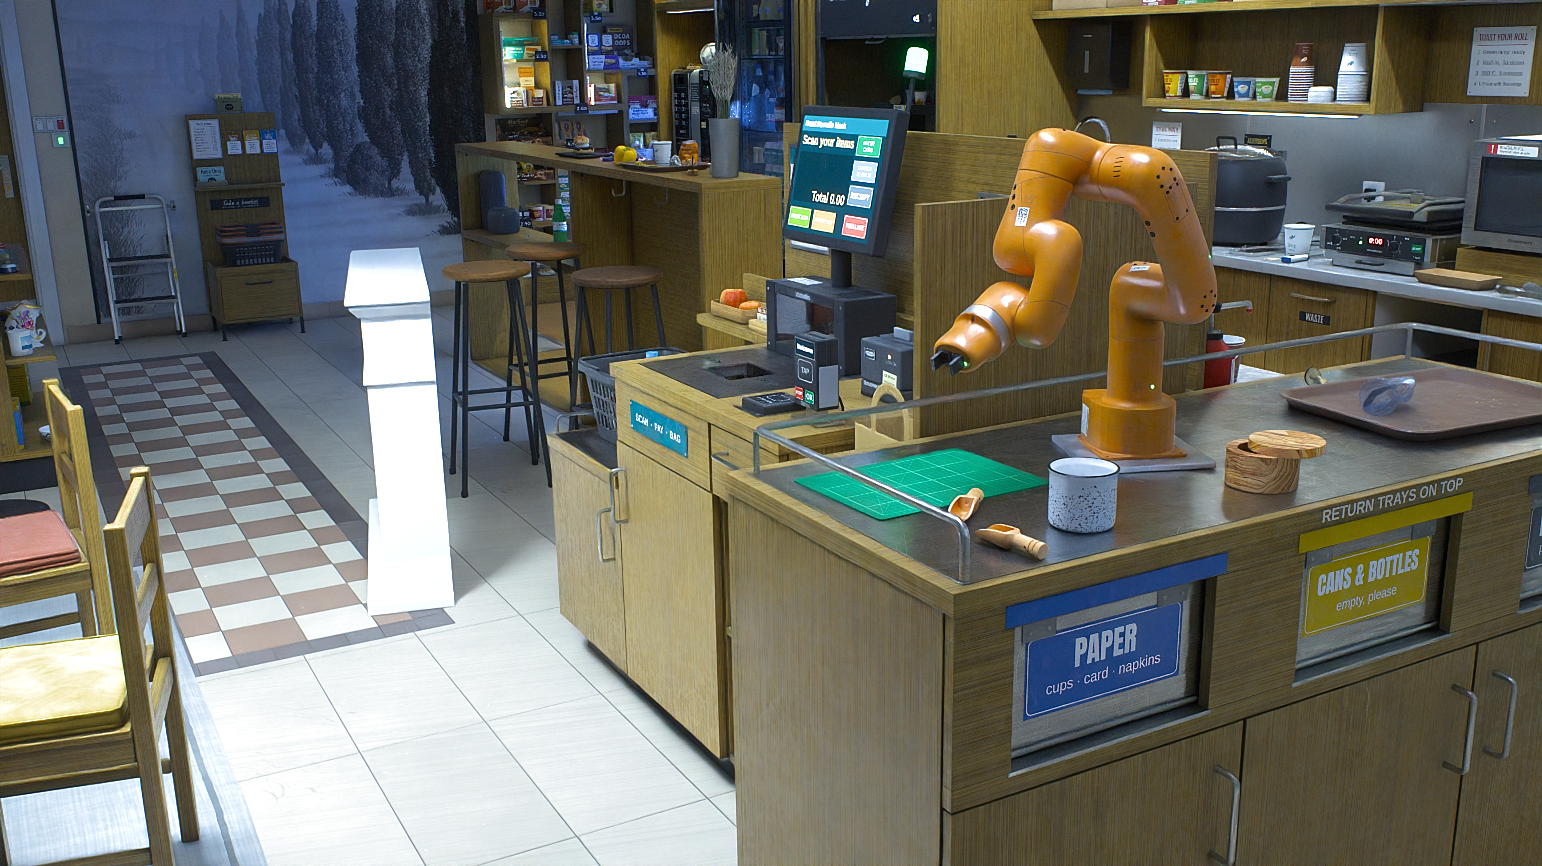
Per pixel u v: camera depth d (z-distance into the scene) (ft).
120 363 25.632
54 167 26.694
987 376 7.584
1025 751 5.775
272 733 11.453
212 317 28.435
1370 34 15.757
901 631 5.696
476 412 21.640
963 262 7.340
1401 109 15.147
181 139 27.647
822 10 21.307
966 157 9.985
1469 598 6.957
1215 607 6.066
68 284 27.246
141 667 8.276
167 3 27.009
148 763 8.426
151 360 25.842
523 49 29.656
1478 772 7.336
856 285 11.501
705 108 25.233
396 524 13.773
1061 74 19.797
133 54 26.919
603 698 11.965
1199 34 17.923
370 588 14.167
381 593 14.029
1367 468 6.752
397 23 29.138
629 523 11.078
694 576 10.119
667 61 26.595
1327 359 14.529
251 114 27.897
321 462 19.114
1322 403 7.929
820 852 6.602
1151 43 17.672
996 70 19.248
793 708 6.636
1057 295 6.189
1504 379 8.153
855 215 10.328
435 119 29.942
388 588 13.884
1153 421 6.809
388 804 10.334
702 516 9.851
